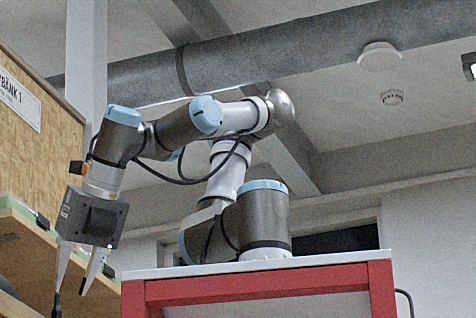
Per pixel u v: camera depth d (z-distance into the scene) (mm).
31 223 2723
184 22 4851
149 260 6569
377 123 6181
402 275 6020
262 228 2116
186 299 1925
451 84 5852
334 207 6323
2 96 3359
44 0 5126
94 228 2152
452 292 5895
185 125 2150
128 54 5526
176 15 4805
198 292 1922
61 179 3613
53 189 3551
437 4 4526
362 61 4623
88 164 2173
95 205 2166
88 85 3893
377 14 4600
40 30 5329
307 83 5804
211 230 2196
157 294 1932
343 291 1914
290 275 1911
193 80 4834
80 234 2166
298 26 4708
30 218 2791
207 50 4818
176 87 4865
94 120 3840
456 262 5947
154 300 1928
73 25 4012
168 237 6609
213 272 1931
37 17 5238
